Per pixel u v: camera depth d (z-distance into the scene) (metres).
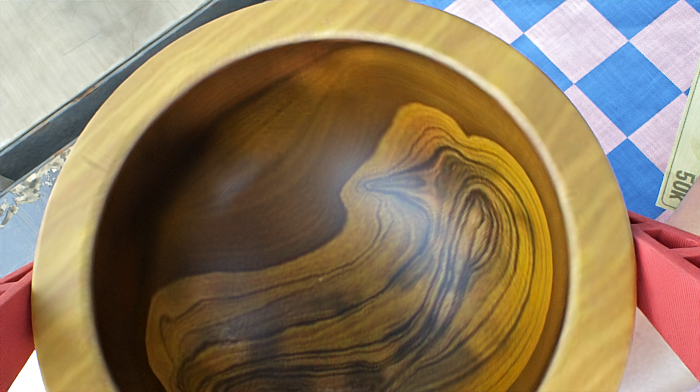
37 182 0.345
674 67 0.335
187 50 0.108
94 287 0.096
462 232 0.130
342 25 0.107
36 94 0.359
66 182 0.101
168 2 0.369
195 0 0.368
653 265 0.087
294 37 0.107
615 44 0.341
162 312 0.120
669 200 0.316
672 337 0.084
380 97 0.127
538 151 0.098
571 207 0.093
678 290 0.081
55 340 0.092
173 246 0.126
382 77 0.120
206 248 0.132
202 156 0.126
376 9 0.108
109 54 0.363
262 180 0.137
